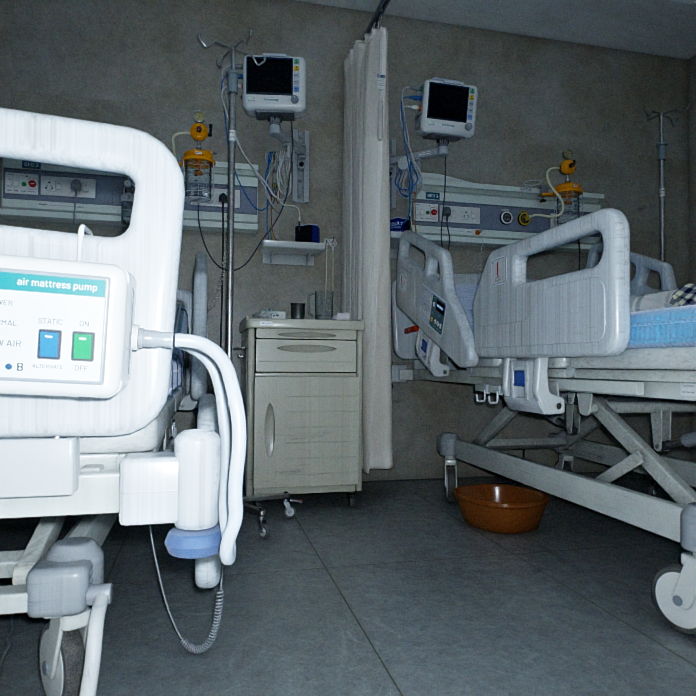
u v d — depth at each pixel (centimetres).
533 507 209.6
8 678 112.2
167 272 71.6
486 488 240.2
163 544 195.5
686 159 352.4
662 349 123.6
